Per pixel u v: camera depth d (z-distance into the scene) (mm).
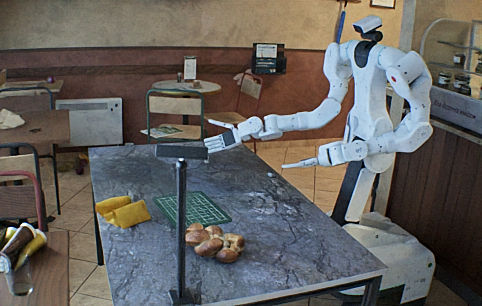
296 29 4505
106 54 3968
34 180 1669
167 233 1550
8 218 2099
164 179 2010
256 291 1259
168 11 4035
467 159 2311
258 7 4304
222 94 4459
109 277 1273
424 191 2655
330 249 1502
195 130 3685
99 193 1823
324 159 1938
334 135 5048
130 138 4285
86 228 2948
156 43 4092
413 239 2217
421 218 2687
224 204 1801
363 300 1461
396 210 2918
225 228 1611
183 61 4227
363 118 2006
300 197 1904
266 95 4620
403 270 2082
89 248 2712
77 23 3798
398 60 1756
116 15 3892
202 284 1278
